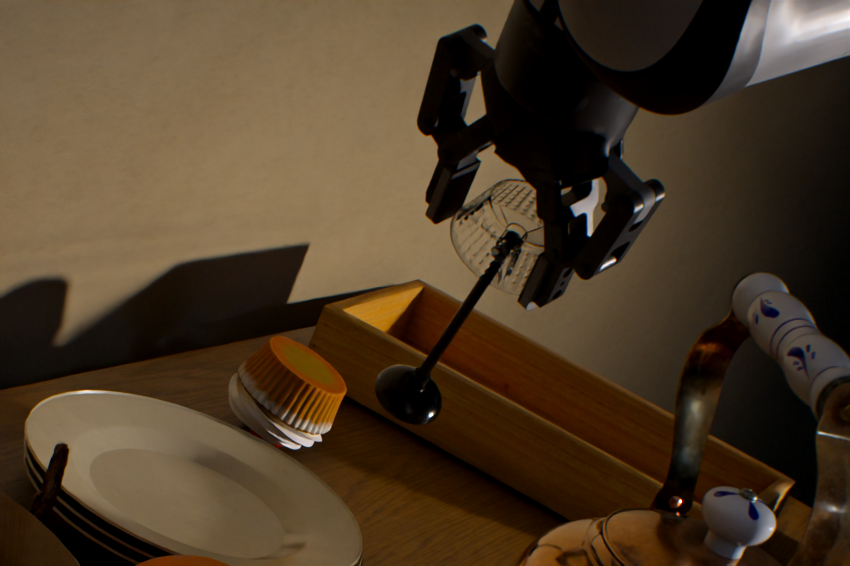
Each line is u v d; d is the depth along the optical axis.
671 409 2.490
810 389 0.871
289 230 1.460
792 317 0.920
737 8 0.731
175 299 1.380
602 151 0.967
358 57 1.410
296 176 1.428
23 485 1.081
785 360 0.898
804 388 0.880
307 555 1.069
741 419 2.800
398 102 1.494
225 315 1.449
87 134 1.196
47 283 1.244
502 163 1.702
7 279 1.207
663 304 2.252
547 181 0.990
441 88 1.023
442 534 1.219
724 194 2.231
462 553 1.205
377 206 1.554
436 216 1.068
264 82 1.327
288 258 1.481
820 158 2.470
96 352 1.333
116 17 1.158
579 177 0.982
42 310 1.255
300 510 1.120
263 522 1.107
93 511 1.006
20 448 1.120
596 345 2.137
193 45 1.237
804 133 2.362
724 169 2.187
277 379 1.214
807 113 2.332
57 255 1.237
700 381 1.024
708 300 2.384
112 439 1.117
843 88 2.401
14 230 1.187
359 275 1.591
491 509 1.281
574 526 0.991
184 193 1.319
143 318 1.359
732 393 2.689
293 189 1.434
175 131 1.272
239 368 1.239
